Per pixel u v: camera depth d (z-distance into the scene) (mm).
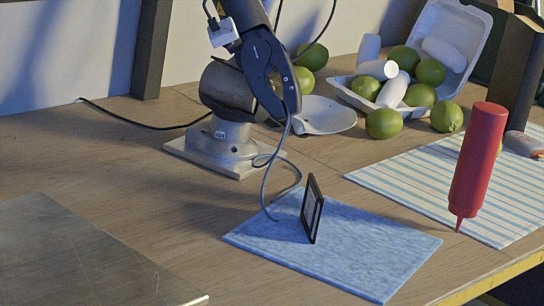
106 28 1868
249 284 1382
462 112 2196
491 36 2382
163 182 1623
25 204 1350
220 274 1393
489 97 2174
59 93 1844
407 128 2046
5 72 1739
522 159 1990
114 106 1879
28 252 1241
